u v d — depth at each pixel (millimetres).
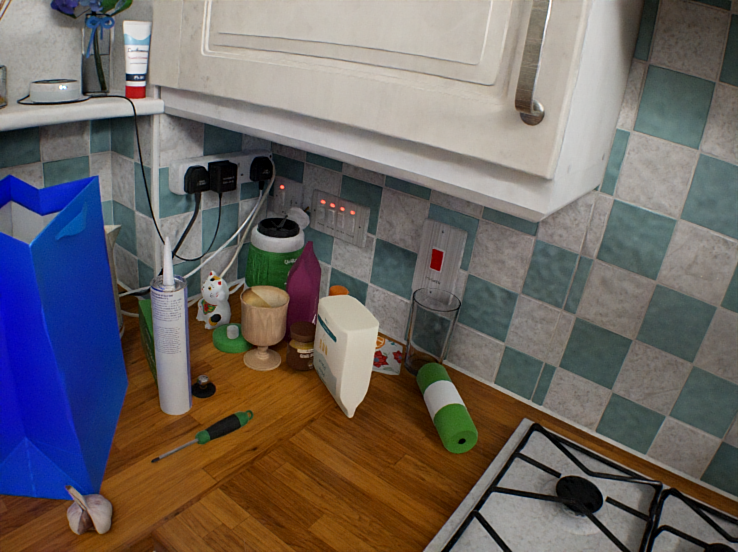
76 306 547
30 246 419
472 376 950
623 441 802
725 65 566
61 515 535
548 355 849
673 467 756
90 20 726
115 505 570
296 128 664
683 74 605
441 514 643
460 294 922
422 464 726
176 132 888
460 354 957
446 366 971
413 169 578
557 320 824
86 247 588
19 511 522
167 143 881
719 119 593
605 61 512
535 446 776
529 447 772
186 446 672
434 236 910
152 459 652
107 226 857
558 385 852
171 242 971
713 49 569
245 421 735
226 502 611
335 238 1064
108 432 651
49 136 838
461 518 626
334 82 579
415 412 834
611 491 695
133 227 976
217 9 663
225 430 709
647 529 602
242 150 1039
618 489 700
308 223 1068
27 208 600
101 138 930
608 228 733
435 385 821
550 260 803
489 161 497
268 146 1093
